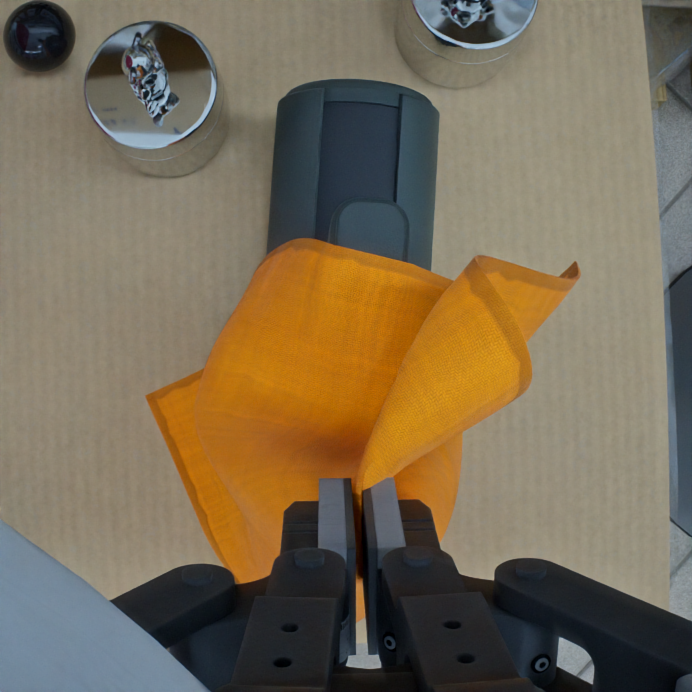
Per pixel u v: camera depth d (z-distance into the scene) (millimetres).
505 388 212
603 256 476
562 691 158
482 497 472
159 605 150
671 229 1244
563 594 152
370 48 474
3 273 465
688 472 1084
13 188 466
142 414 467
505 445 472
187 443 466
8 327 465
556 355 474
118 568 465
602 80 478
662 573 474
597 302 475
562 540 473
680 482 1115
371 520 183
